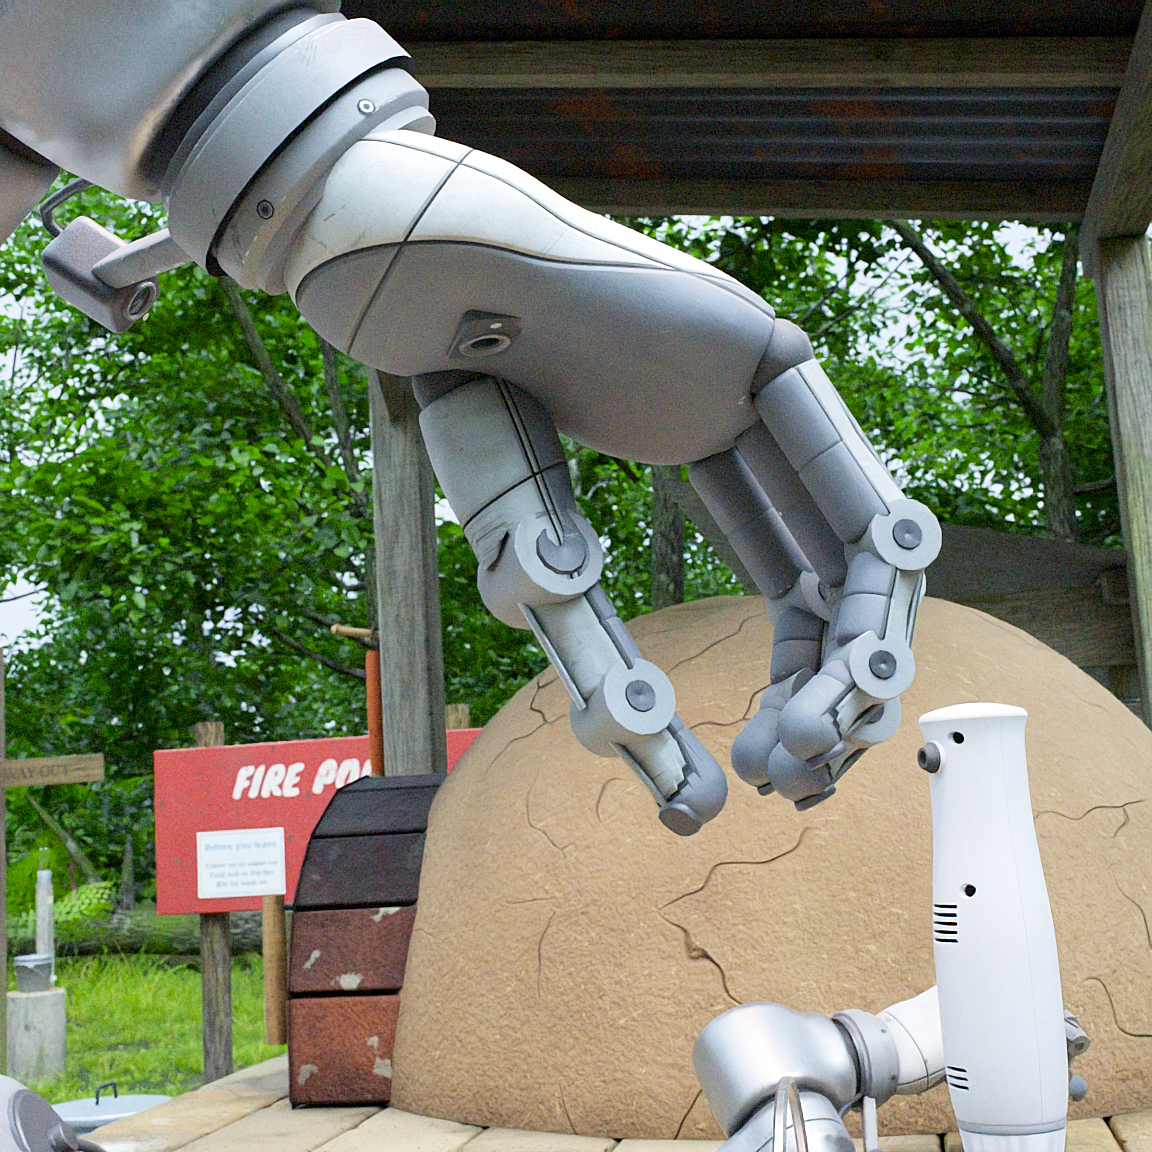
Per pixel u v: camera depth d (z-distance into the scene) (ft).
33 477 40.852
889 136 7.724
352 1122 4.748
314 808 12.712
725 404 1.242
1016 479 67.472
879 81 6.768
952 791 2.402
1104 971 4.284
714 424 1.276
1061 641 7.855
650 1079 4.252
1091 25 6.537
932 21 6.523
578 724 1.256
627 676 1.234
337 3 1.256
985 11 6.429
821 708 1.159
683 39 6.921
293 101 1.134
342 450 52.427
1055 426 54.798
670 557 74.547
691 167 8.391
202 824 12.881
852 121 7.692
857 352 96.615
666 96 7.477
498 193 1.150
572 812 4.667
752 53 6.814
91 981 39.957
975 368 118.506
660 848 4.472
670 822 1.244
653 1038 4.273
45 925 32.104
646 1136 4.234
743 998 4.218
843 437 1.215
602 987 4.384
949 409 141.371
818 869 4.316
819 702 1.161
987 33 6.645
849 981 4.191
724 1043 3.608
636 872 4.465
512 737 5.125
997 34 6.640
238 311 48.969
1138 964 4.333
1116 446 7.647
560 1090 4.388
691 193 8.469
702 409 1.259
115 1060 29.967
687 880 4.390
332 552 44.397
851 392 78.341
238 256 1.189
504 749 5.106
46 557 42.570
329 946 5.093
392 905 5.138
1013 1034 2.314
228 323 64.105
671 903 4.380
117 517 40.163
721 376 1.211
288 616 49.170
